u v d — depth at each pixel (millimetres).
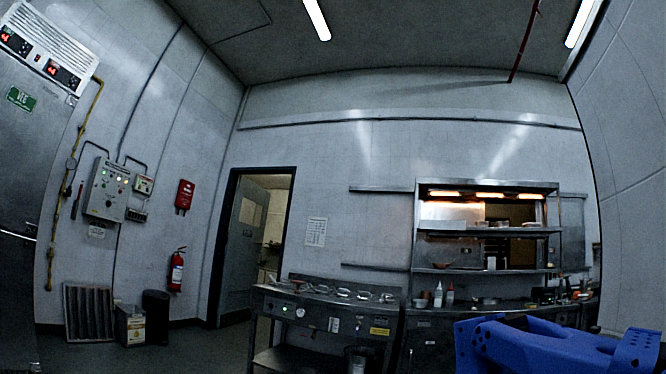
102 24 1198
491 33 1832
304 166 2677
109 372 917
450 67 2471
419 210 2128
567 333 87
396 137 2439
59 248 1097
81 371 737
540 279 1585
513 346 96
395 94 2589
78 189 1300
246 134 3111
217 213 2888
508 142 2032
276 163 2809
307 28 2297
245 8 2026
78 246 1277
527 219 2922
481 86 2283
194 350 1824
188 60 2320
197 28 2249
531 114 2003
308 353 1944
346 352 1560
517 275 1685
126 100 1675
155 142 2073
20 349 327
